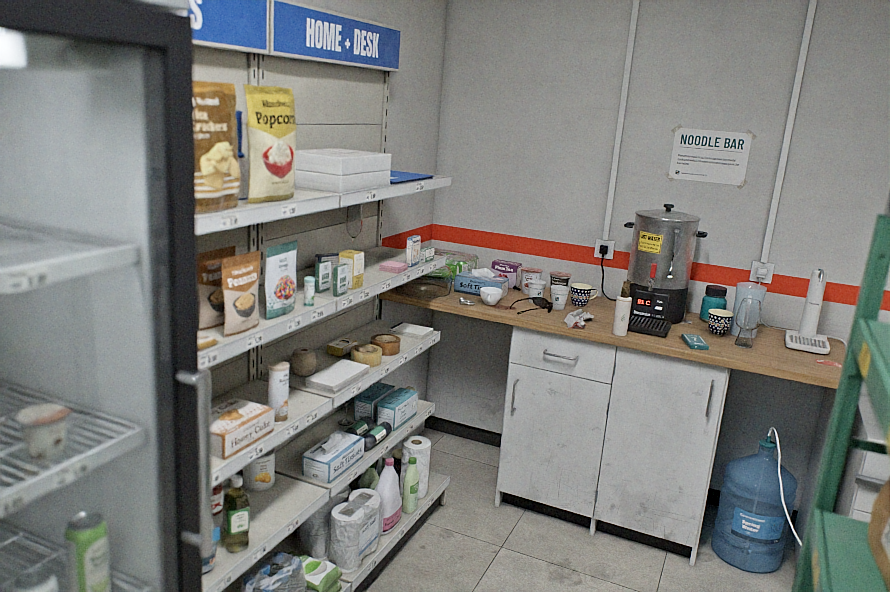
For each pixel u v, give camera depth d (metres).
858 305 1.367
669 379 2.692
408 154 3.209
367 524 2.448
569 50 3.132
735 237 3.012
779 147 2.875
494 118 3.334
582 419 2.869
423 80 3.221
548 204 3.313
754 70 2.855
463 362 3.637
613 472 2.861
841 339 2.859
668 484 2.778
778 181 2.887
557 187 3.279
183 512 1.253
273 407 2.036
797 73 2.783
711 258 3.069
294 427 2.065
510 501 3.163
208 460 1.196
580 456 2.905
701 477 2.719
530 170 3.315
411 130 3.196
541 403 2.928
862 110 2.734
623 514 2.881
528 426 2.974
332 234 2.644
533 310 2.989
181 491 1.239
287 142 1.865
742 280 3.035
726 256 3.042
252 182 1.796
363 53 2.535
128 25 0.980
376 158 2.265
